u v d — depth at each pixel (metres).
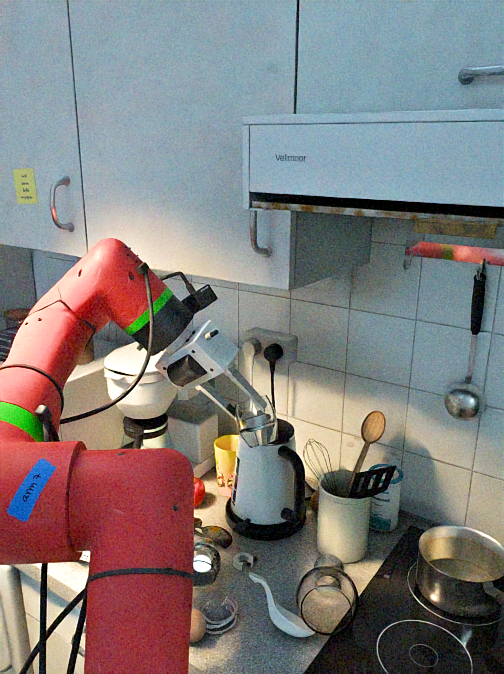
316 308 1.331
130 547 0.554
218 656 0.955
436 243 1.135
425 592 1.069
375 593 1.086
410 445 1.284
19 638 1.296
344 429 1.372
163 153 1.055
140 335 0.954
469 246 1.102
